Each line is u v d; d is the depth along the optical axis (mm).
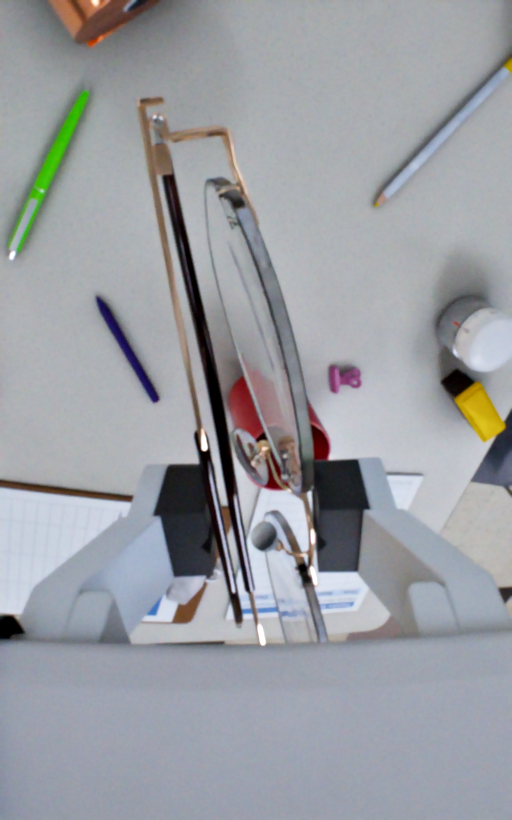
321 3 320
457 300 477
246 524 583
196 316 76
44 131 326
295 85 347
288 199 392
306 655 54
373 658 53
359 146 382
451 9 338
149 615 628
